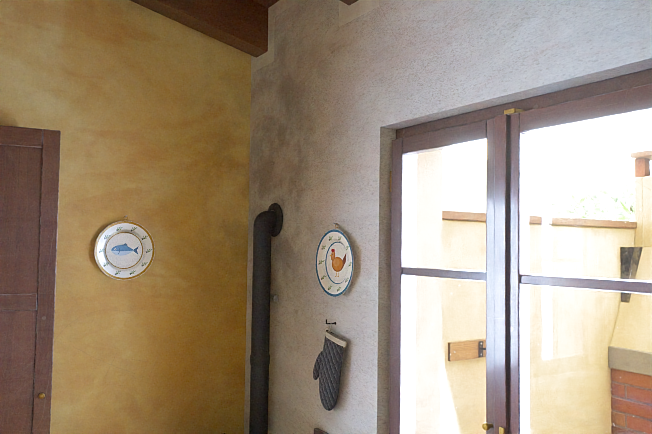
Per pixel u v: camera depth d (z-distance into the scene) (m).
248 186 2.864
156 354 2.604
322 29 2.360
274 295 2.559
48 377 2.216
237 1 2.671
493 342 1.621
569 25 1.435
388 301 2.032
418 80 1.876
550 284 1.486
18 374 2.182
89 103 2.481
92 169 2.480
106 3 2.529
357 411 2.083
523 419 1.552
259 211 2.764
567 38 1.438
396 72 1.968
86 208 2.463
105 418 2.484
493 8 1.633
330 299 2.247
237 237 2.826
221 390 2.763
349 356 2.134
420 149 1.891
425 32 1.857
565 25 1.444
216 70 2.791
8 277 2.177
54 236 2.238
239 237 2.832
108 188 2.513
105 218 2.503
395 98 1.968
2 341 2.164
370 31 2.095
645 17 1.283
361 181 2.109
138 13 2.601
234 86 2.838
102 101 2.509
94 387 2.463
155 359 2.601
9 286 2.178
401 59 1.949
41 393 2.189
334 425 2.197
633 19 1.305
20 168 2.204
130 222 2.532
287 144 2.564
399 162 1.975
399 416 1.933
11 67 2.330
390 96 1.990
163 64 2.655
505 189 1.592
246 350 2.827
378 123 2.039
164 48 2.659
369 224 2.062
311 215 2.381
